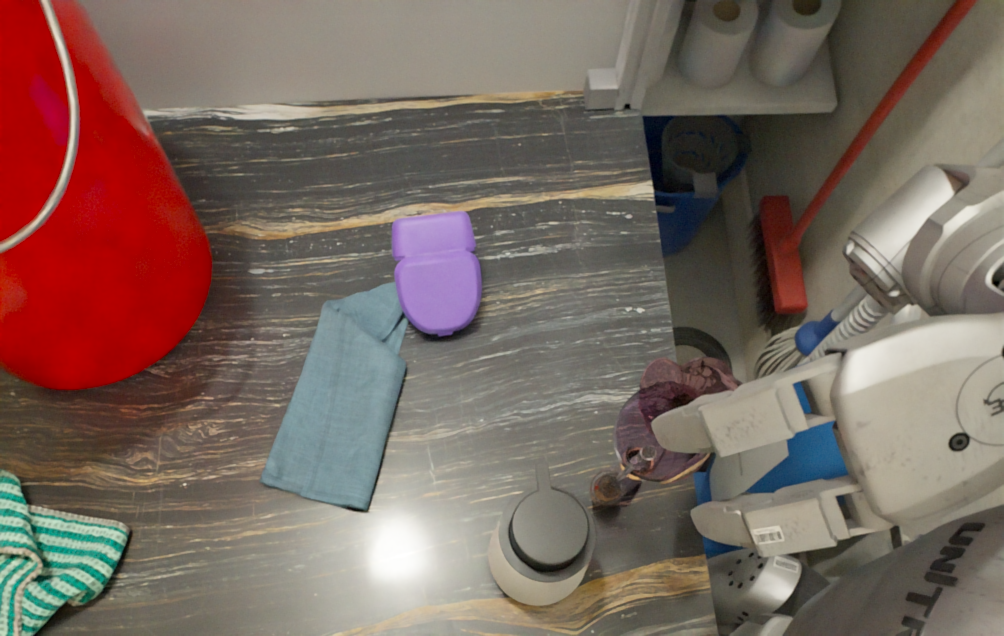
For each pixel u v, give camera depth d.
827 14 1.116
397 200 0.663
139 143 0.486
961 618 0.356
